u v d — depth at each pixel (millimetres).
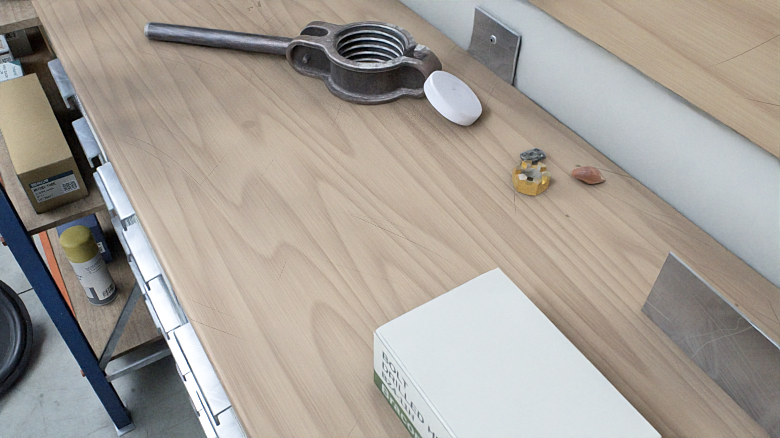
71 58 589
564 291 409
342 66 528
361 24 571
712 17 366
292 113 536
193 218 447
